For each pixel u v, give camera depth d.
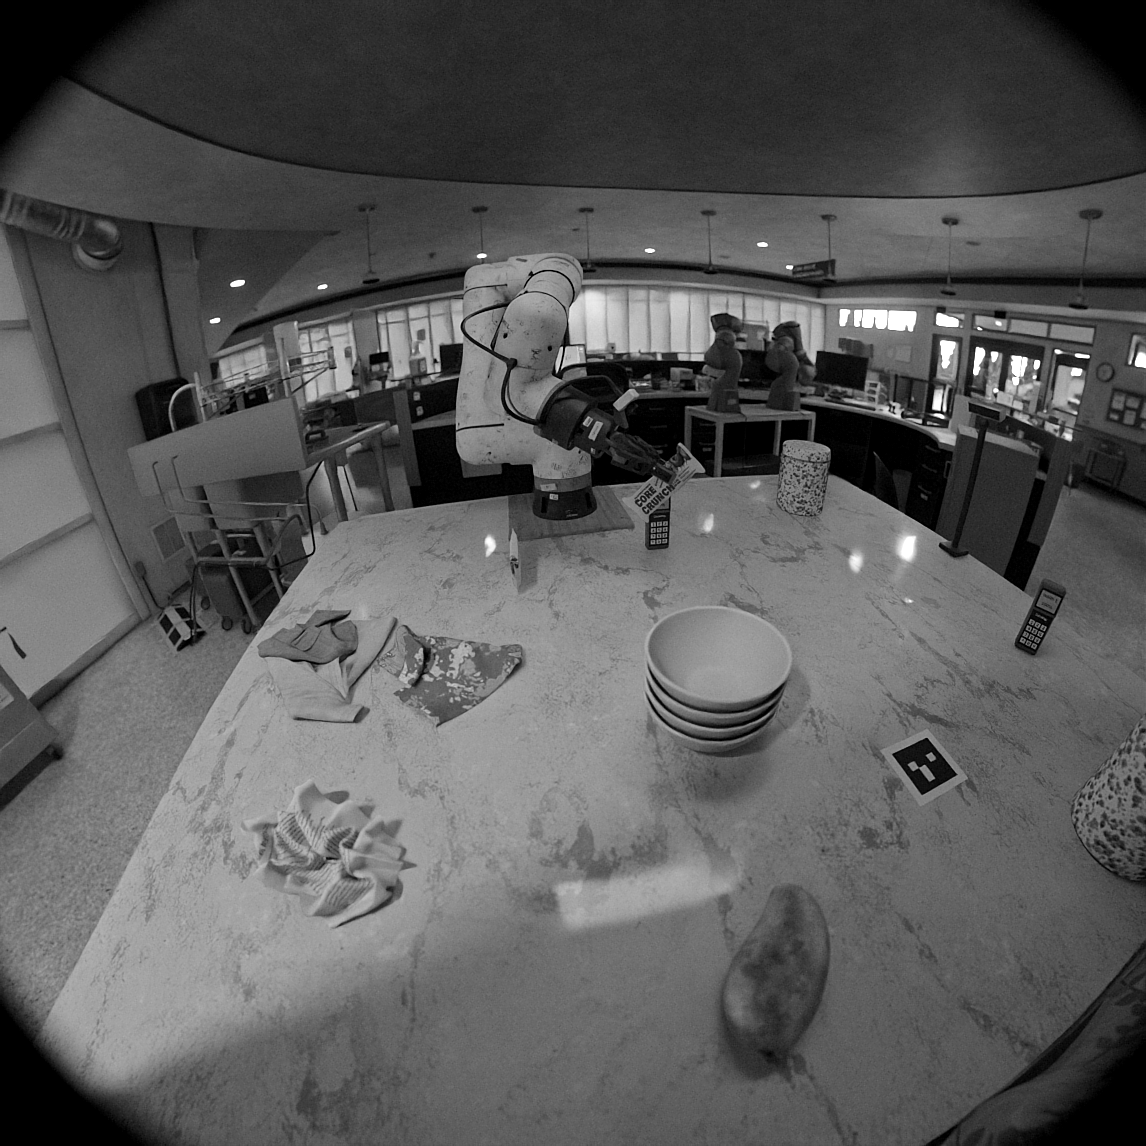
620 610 0.704
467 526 1.033
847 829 0.341
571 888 0.324
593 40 0.801
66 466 1.409
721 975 0.242
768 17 0.628
